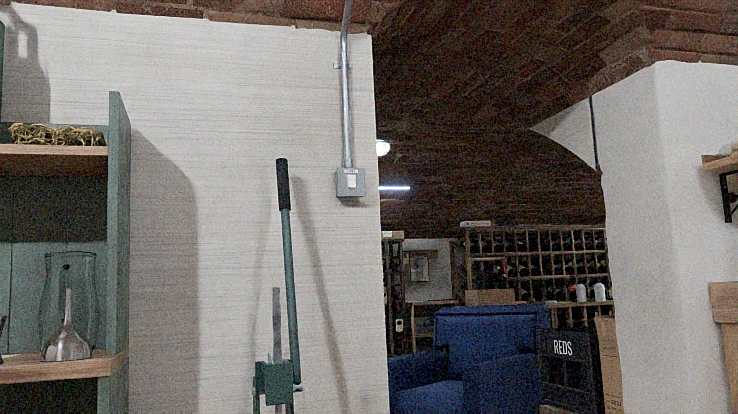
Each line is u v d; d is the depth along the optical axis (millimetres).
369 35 1725
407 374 3362
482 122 2980
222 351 1486
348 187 1597
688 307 1903
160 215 1492
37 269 1374
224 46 1601
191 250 1500
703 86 2053
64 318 1140
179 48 1566
